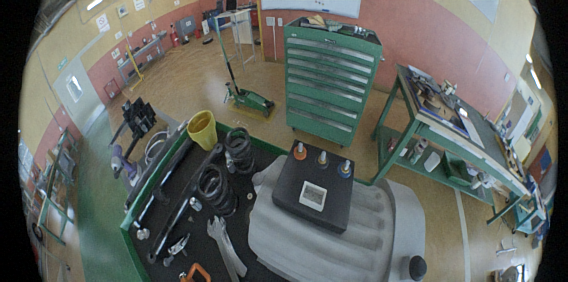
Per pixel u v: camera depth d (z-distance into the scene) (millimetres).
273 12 2195
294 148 210
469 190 819
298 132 1661
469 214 812
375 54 762
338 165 190
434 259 721
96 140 1742
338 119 1207
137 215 283
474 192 784
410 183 1197
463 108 685
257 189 380
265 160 450
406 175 1257
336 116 1198
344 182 175
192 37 5876
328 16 1902
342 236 155
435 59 1403
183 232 309
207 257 280
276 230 170
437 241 801
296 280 252
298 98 1220
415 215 141
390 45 1713
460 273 530
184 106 2099
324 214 153
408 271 100
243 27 2499
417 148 1060
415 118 690
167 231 279
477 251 537
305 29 869
